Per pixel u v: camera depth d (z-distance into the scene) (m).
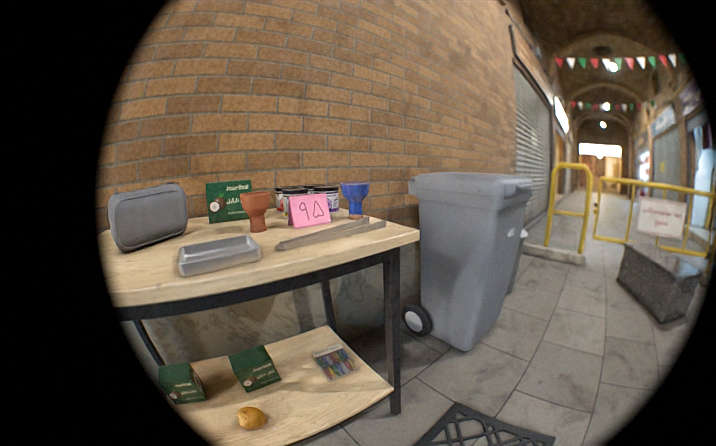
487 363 0.852
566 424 0.395
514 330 1.069
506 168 2.208
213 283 0.213
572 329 0.958
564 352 0.802
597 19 2.683
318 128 0.817
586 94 7.472
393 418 0.576
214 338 0.540
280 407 0.398
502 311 1.272
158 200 0.261
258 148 0.662
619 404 0.345
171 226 0.297
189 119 0.459
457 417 0.570
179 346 0.414
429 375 0.809
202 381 0.356
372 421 0.555
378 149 1.041
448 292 0.956
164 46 0.297
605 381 0.511
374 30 0.912
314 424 0.372
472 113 1.615
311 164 0.819
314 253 0.340
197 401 0.266
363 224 0.530
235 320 0.617
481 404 0.618
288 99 0.709
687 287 0.549
